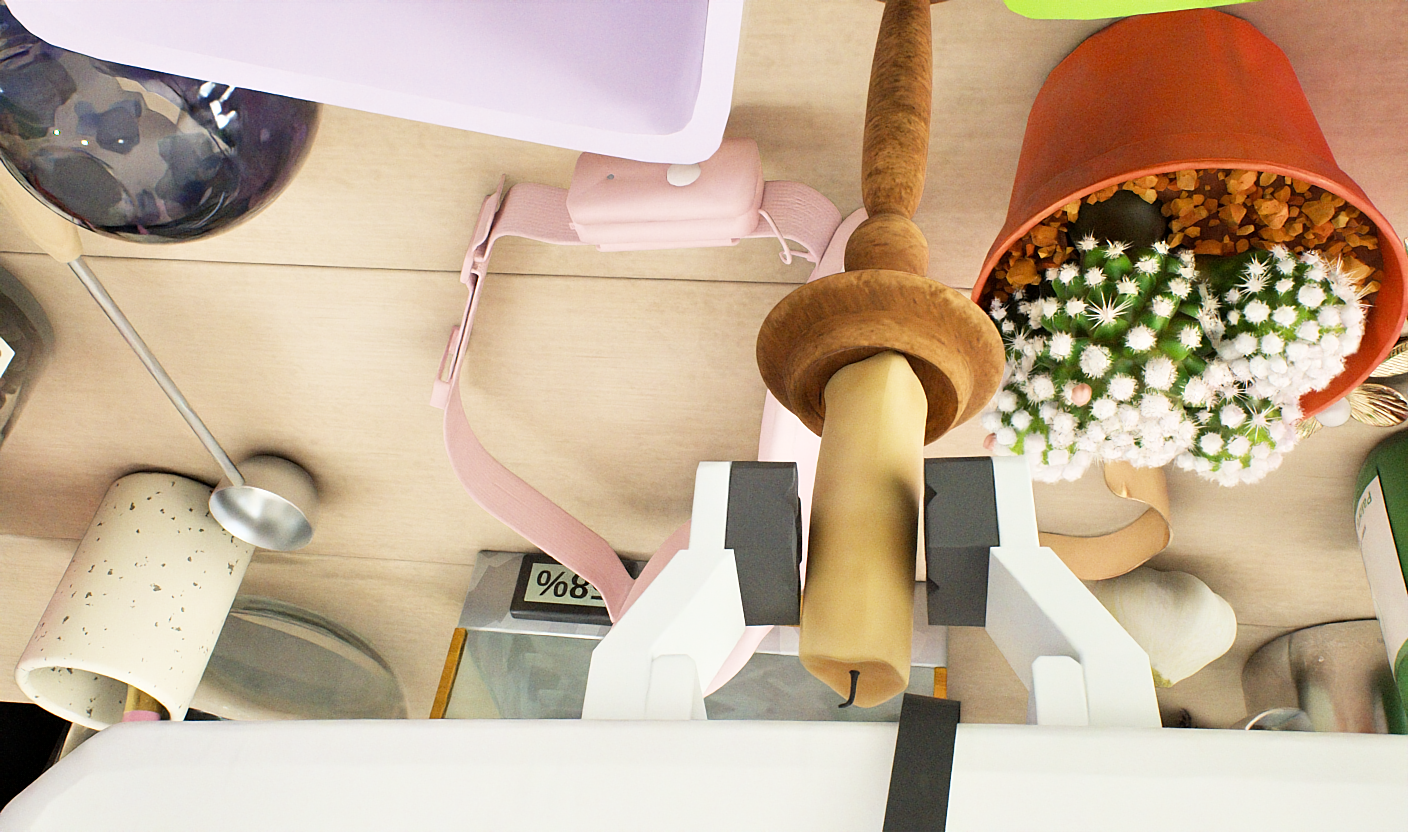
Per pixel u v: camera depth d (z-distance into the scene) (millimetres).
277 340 455
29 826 147
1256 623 502
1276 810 133
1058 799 136
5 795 818
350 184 390
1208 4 176
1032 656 170
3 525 587
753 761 143
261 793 148
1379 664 477
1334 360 245
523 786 144
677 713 157
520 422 471
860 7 318
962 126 341
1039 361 263
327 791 147
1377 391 389
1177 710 564
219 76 218
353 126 372
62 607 496
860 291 197
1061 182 270
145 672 489
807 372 204
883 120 238
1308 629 496
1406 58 310
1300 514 447
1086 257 261
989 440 292
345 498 530
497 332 434
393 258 413
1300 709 484
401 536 547
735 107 347
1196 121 269
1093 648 157
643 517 509
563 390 453
